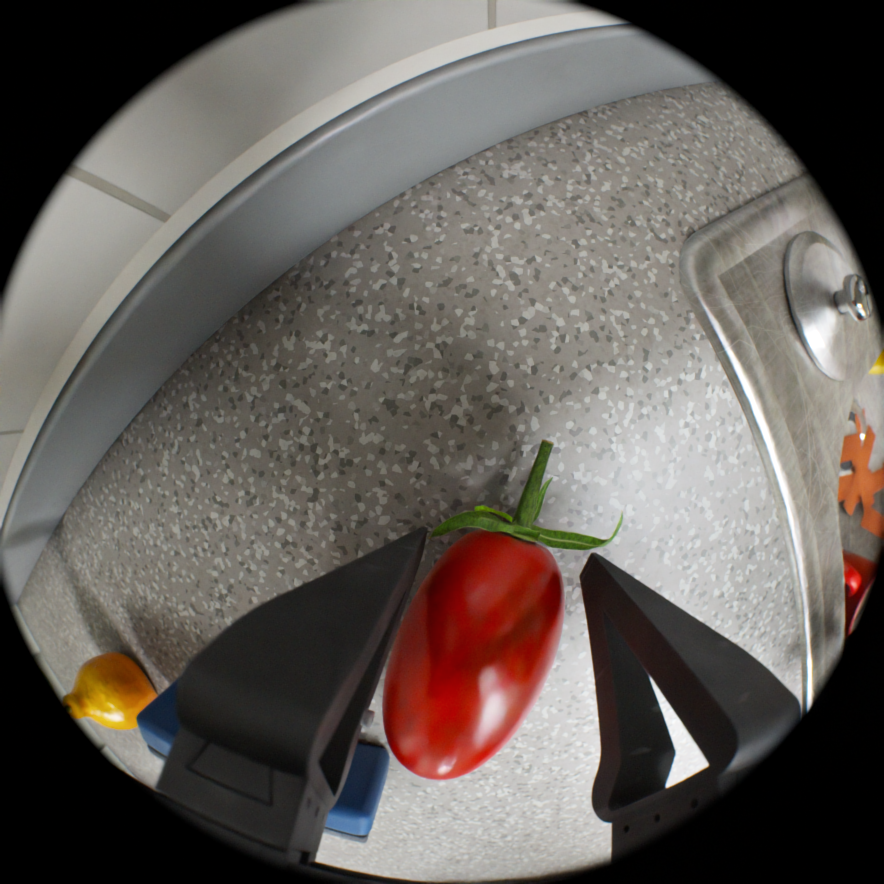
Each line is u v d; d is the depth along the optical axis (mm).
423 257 127
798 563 117
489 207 124
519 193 122
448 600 98
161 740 105
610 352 124
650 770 61
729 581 124
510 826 144
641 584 89
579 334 124
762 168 107
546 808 140
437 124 94
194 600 147
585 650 132
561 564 131
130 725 126
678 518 125
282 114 69
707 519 124
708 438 122
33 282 54
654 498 126
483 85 83
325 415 134
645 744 65
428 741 89
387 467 134
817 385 112
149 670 157
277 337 134
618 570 97
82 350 88
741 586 124
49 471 113
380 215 128
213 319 126
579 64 82
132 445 145
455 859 151
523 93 93
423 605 102
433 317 129
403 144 97
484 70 76
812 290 102
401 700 95
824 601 116
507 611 93
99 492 150
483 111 96
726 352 116
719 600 125
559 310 124
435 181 125
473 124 102
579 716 134
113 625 158
